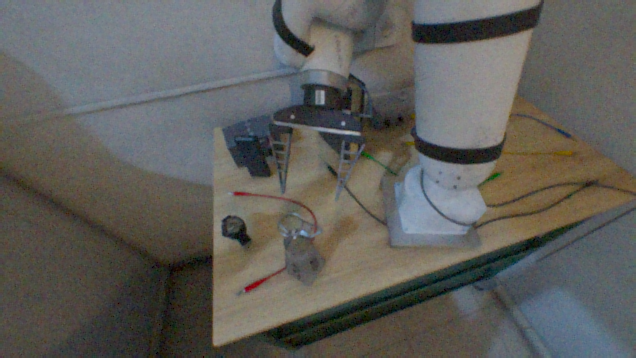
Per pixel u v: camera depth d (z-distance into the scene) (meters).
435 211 0.433
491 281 1.129
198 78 0.650
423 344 1.078
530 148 0.642
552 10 0.688
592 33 0.619
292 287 0.446
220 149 0.682
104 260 0.937
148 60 0.586
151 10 0.520
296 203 0.560
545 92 0.760
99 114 0.644
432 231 0.483
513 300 1.108
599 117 0.648
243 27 0.593
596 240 0.728
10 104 0.571
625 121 0.601
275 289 0.445
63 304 0.749
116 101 0.627
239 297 0.438
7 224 0.661
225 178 0.615
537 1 0.148
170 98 0.667
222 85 0.677
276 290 0.443
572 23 0.653
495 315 1.138
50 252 0.751
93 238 0.914
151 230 1.059
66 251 0.801
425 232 0.484
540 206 0.532
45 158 0.689
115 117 0.662
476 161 0.229
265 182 0.602
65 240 0.807
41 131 0.634
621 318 0.717
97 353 0.815
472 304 1.170
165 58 0.593
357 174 0.608
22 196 0.715
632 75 0.570
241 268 0.471
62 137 0.660
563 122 0.733
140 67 0.592
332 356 1.063
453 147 0.230
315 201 0.562
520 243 0.839
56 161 0.705
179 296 1.240
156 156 0.791
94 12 0.496
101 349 0.832
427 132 0.238
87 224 0.904
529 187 0.565
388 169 0.610
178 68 0.618
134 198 0.896
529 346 1.060
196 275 1.303
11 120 0.590
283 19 0.309
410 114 0.709
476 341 1.078
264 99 0.752
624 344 0.726
